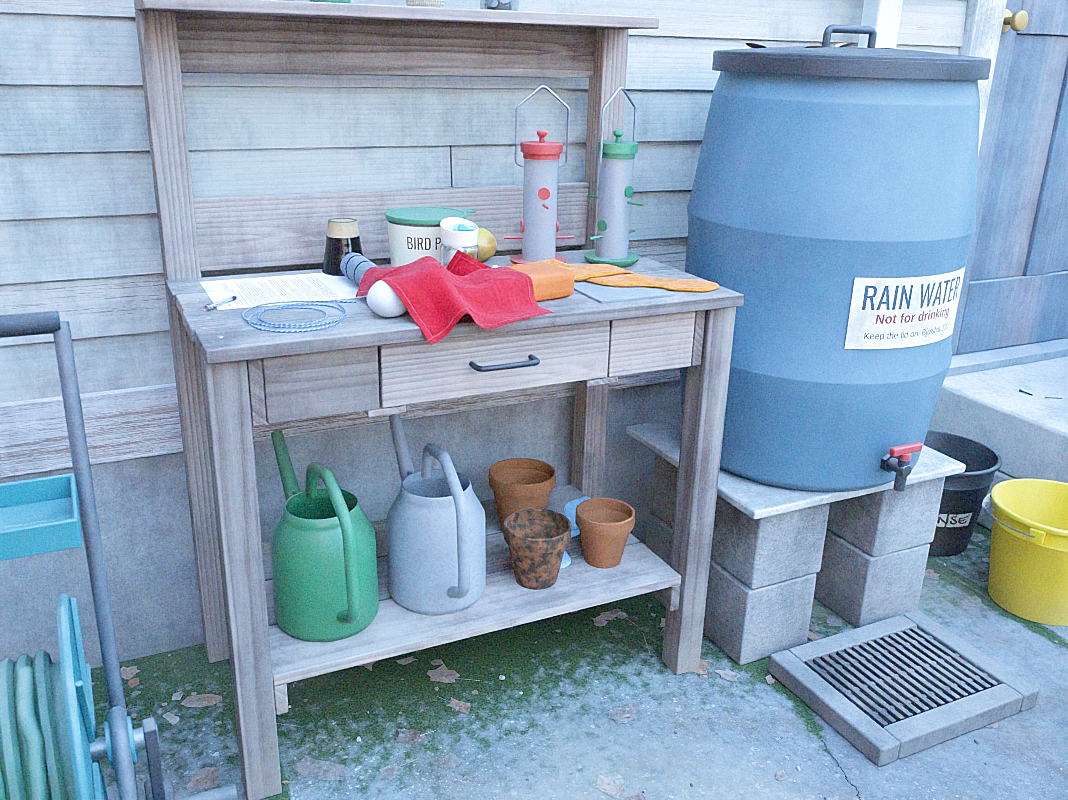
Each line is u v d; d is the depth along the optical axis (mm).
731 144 1880
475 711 1939
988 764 1834
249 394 1463
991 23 2549
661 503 2321
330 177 1943
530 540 1856
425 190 1966
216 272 1910
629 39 2139
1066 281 3123
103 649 1385
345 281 1788
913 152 1750
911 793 1756
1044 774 1813
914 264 1813
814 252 1803
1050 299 3117
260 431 2030
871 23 2295
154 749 1255
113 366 1877
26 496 1287
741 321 1924
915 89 1728
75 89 1701
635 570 2004
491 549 2071
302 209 1869
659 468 2308
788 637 2142
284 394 1483
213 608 2022
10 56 1638
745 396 1964
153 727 1248
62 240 1767
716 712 1956
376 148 1970
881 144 1739
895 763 1830
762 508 1936
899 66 1695
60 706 1145
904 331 1858
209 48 1705
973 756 1854
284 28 1748
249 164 1869
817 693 1951
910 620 2214
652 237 2324
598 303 1689
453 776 1765
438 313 1524
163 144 1691
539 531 1982
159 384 1923
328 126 1907
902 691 1964
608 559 1996
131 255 1824
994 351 3060
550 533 1975
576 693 2002
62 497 1308
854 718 1879
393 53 1848
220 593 2018
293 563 1679
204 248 1812
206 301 1629
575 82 2106
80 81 1692
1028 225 2975
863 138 1739
